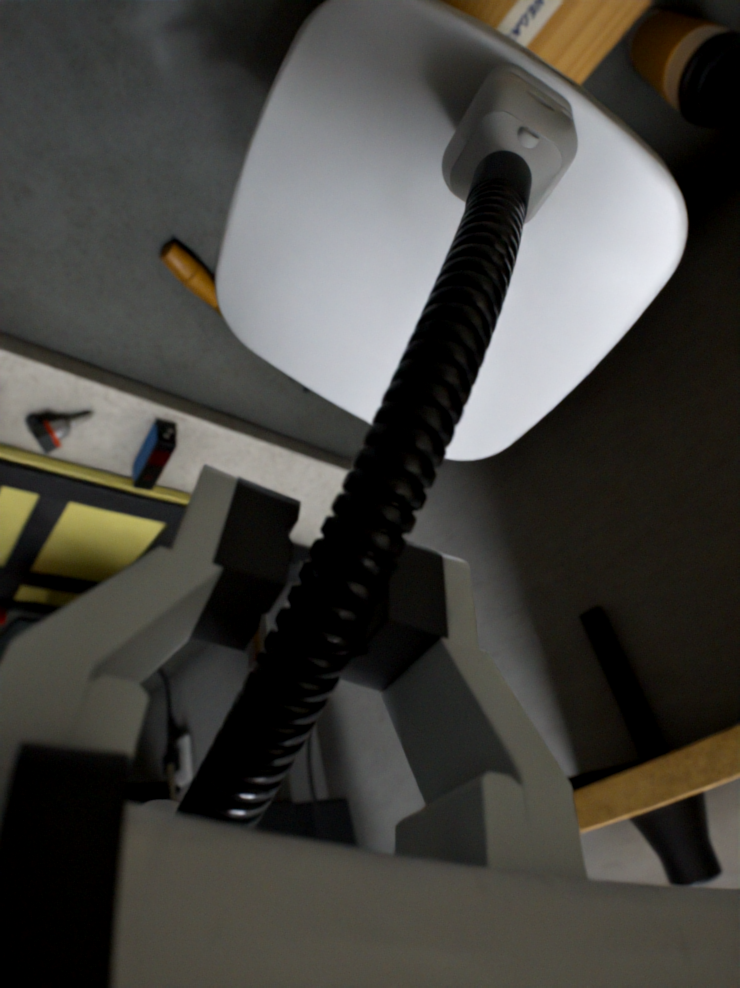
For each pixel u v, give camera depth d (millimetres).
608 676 501
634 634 506
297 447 672
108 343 514
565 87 155
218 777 74
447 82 161
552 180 126
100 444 577
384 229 197
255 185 197
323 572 71
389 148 178
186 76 361
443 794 76
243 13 339
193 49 349
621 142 161
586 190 173
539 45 356
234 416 627
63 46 325
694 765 240
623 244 181
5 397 501
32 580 700
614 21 350
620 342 589
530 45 355
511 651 596
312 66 166
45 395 511
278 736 71
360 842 681
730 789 415
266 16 344
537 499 619
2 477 541
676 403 529
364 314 222
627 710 480
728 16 394
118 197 414
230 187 431
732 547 462
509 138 118
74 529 649
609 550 544
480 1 327
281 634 73
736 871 394
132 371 546
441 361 77
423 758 79
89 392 522
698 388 516
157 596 60
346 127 177
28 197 395
